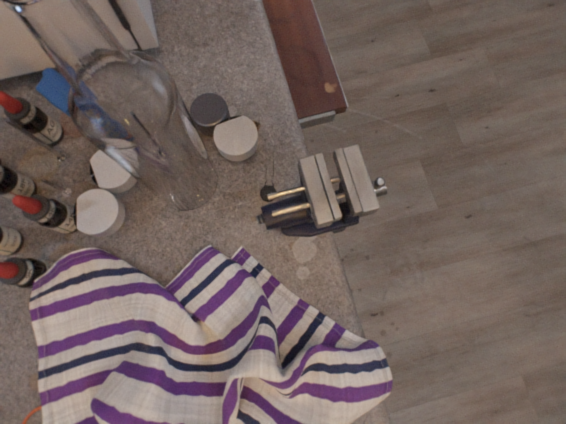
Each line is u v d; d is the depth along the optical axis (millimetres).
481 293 1349
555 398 1265
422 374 1287
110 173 375
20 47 379
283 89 437
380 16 1633
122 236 397
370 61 1581
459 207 1425
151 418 307
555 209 1419
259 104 432
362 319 1332
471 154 1476
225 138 382
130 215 402
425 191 1442
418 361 1297
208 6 465
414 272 1369
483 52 1584
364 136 1500
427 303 1342
